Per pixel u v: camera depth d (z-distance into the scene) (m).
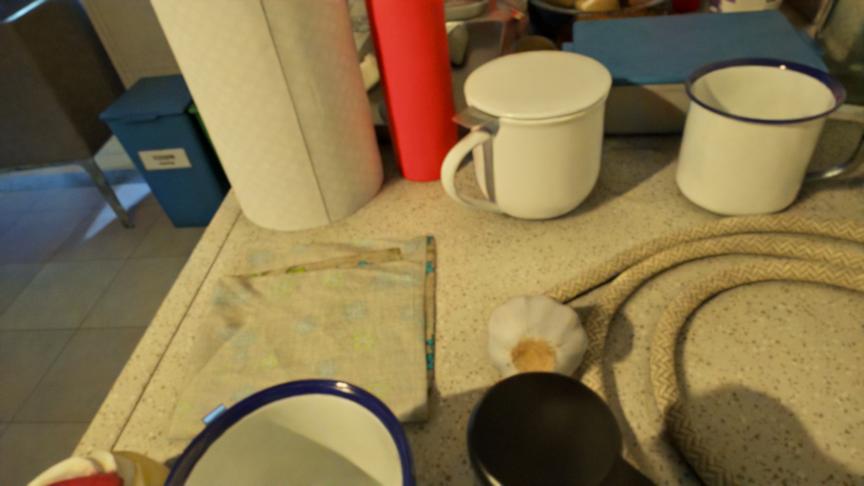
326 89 0.372
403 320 0.337
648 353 0.303
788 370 0.285
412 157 0.442
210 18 0.323
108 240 1.904
